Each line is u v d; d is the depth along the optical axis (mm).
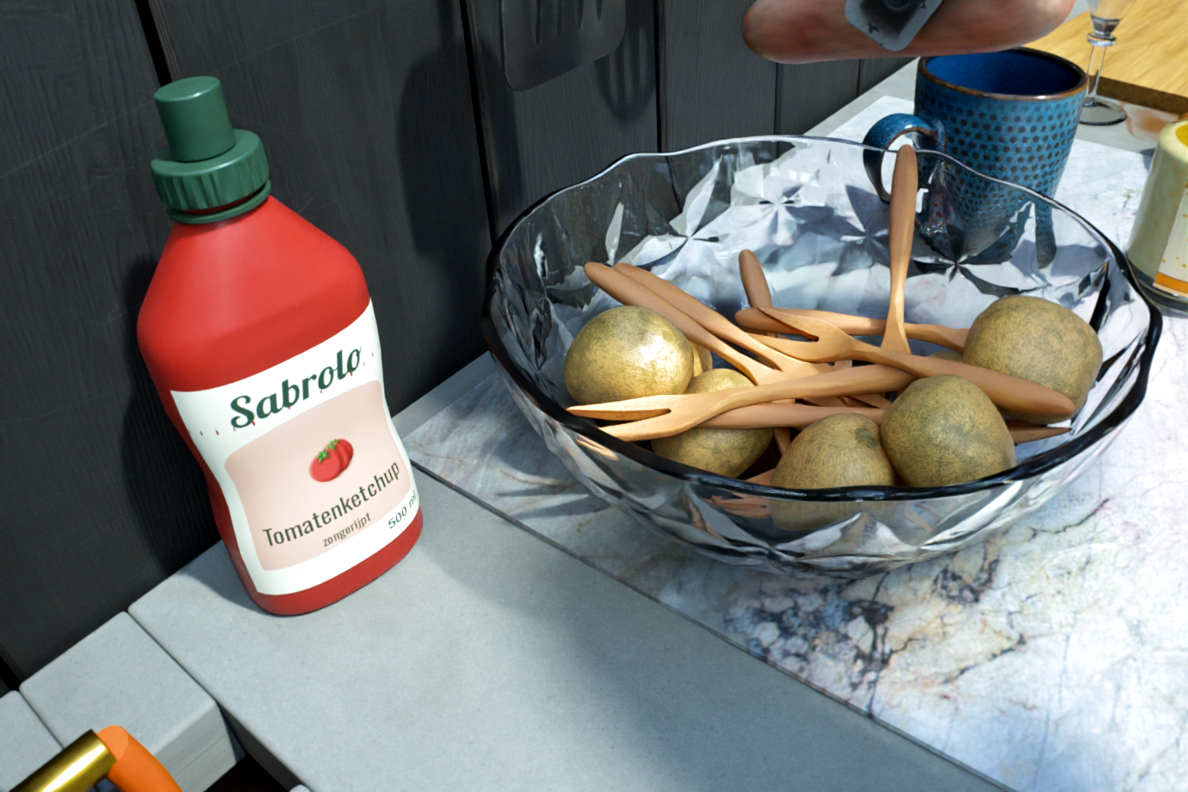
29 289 286
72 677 327
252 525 316
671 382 350
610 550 363
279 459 305
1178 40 807
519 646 333
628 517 377
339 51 351
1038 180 463
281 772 311
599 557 360
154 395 339
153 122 301
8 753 301
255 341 278
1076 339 313
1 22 251
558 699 314
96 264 303
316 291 287
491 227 470
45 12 260
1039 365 311
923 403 294
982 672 305
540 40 356
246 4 313
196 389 277
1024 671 304
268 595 338
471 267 459
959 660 310
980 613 325
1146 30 834
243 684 323
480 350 487
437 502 395
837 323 388
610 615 342
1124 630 313
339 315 296
